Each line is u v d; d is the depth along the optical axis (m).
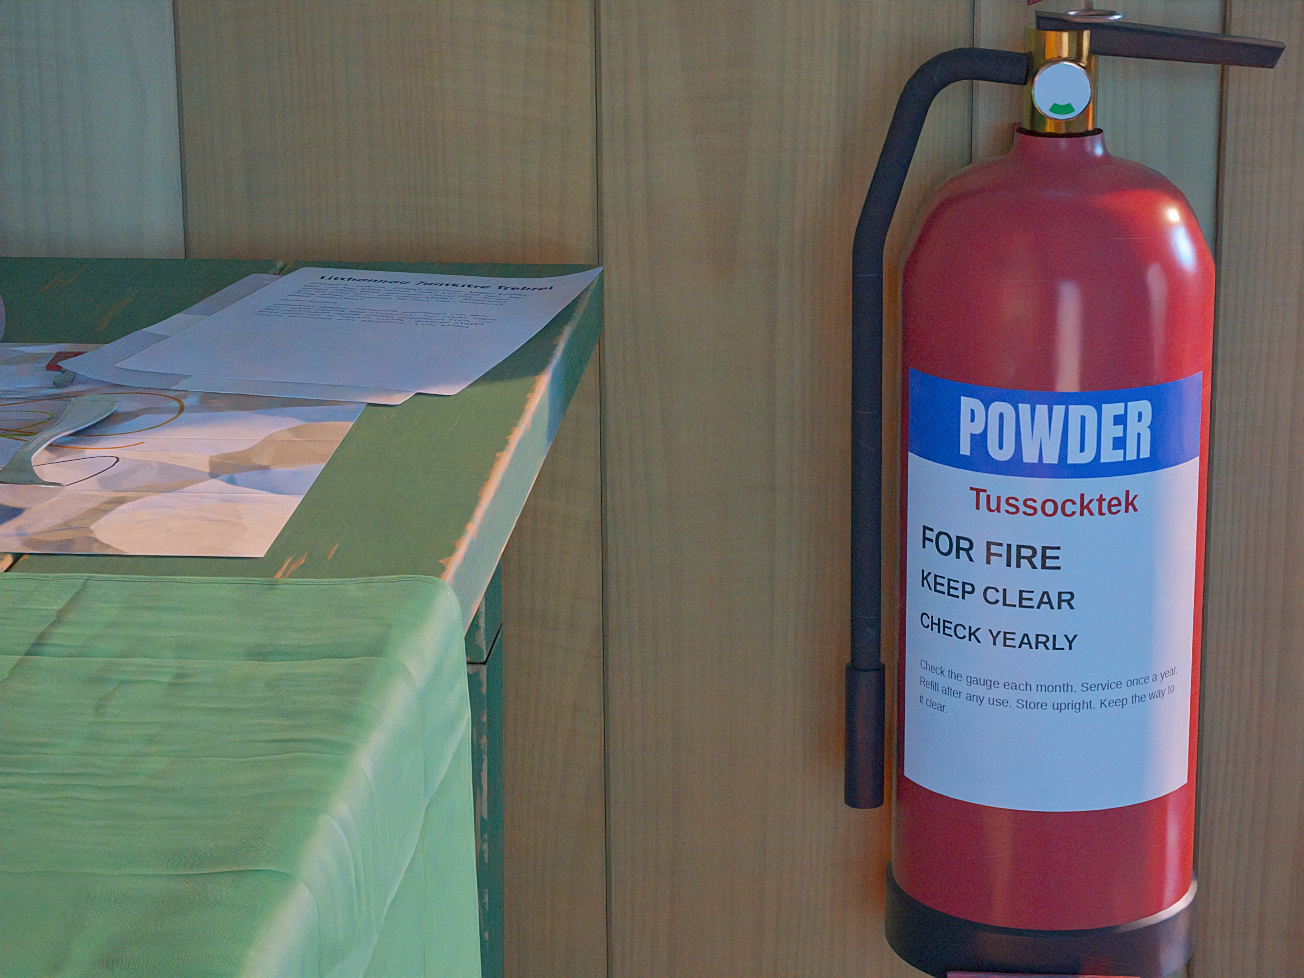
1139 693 1.553
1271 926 1.727
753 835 1.759
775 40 1.644
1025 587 1.532
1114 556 1.528
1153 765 1.568
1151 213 1.511
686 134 1.660
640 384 1.697
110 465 1.244
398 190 1.682
